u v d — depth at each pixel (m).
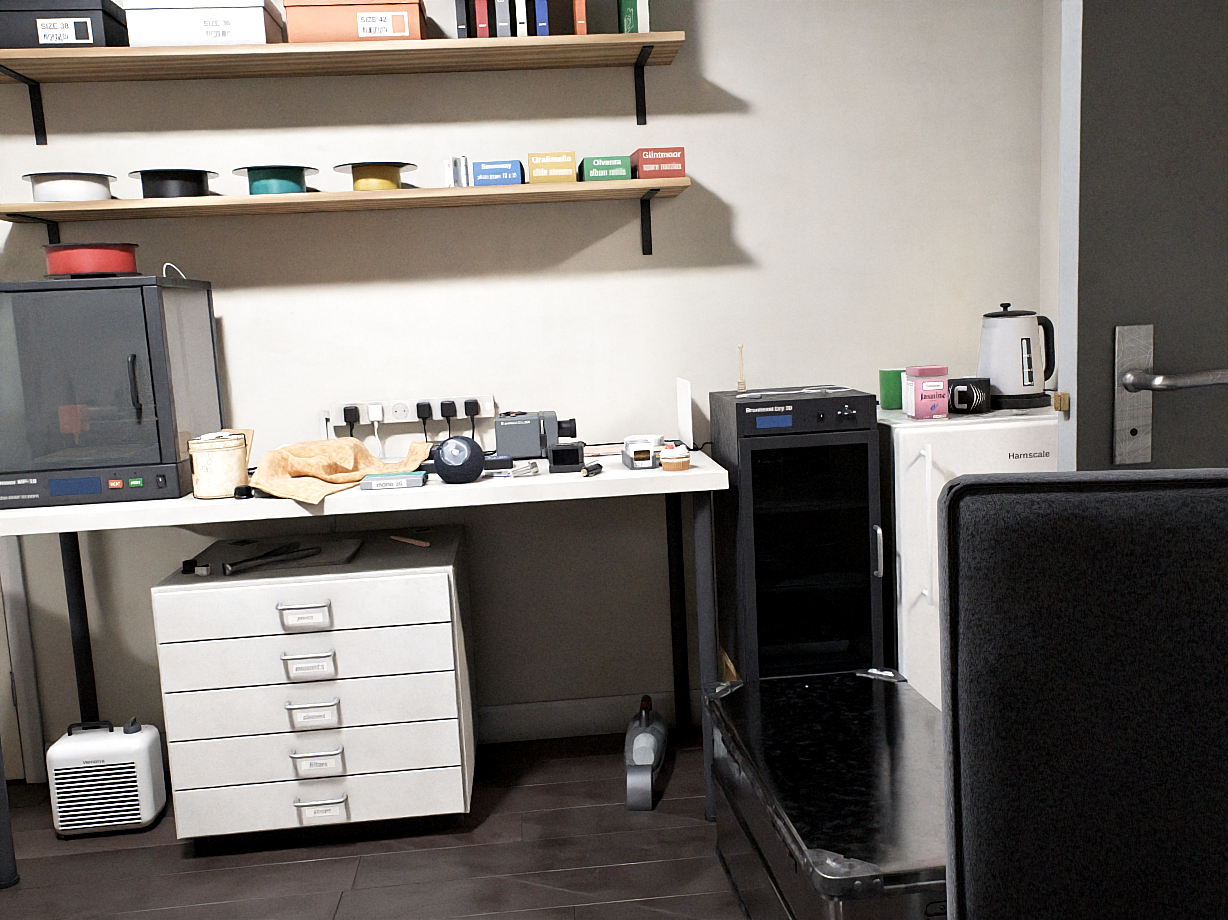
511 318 2.831
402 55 2.540
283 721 2.365
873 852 1.575
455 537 2.689
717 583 2.707
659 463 2.453
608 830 2.436
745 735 2.019
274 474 2.340
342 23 2.496
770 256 2.864
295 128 2.727
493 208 2.790
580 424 2.882
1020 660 0.897
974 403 2.523
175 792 2.367
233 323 2.776
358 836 2.472
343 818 2.405
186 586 2.327
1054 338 2.869
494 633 2.938
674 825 2.443
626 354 2.867
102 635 2.854
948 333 2.929
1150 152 1.172
